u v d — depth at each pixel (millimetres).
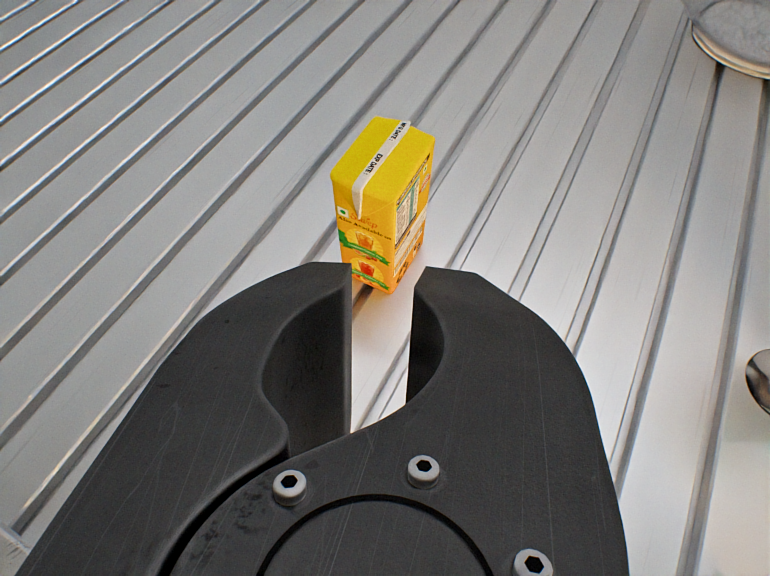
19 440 288
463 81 469
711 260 362
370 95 458
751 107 456
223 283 361
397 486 59
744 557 259
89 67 478
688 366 317
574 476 61
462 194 393
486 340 88
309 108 460
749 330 331
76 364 327
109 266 354
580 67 484
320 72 475
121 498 55
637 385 323
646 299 344
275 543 51
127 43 499
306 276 120
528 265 372
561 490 59
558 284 349
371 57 488
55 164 408
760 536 264
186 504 55
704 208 389
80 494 56
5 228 372
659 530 266
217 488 57
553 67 483
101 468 59
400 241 301
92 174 402
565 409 72
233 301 100
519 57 511
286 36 506
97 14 528
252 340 85
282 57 487
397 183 259
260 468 61
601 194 395
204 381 74
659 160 416
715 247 368
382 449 64
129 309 336
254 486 58
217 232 371
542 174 406
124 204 385
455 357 82
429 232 373
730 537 264
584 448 65
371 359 318
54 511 268
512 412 71
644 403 304
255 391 73
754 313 338
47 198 388
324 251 364
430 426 68
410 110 446
